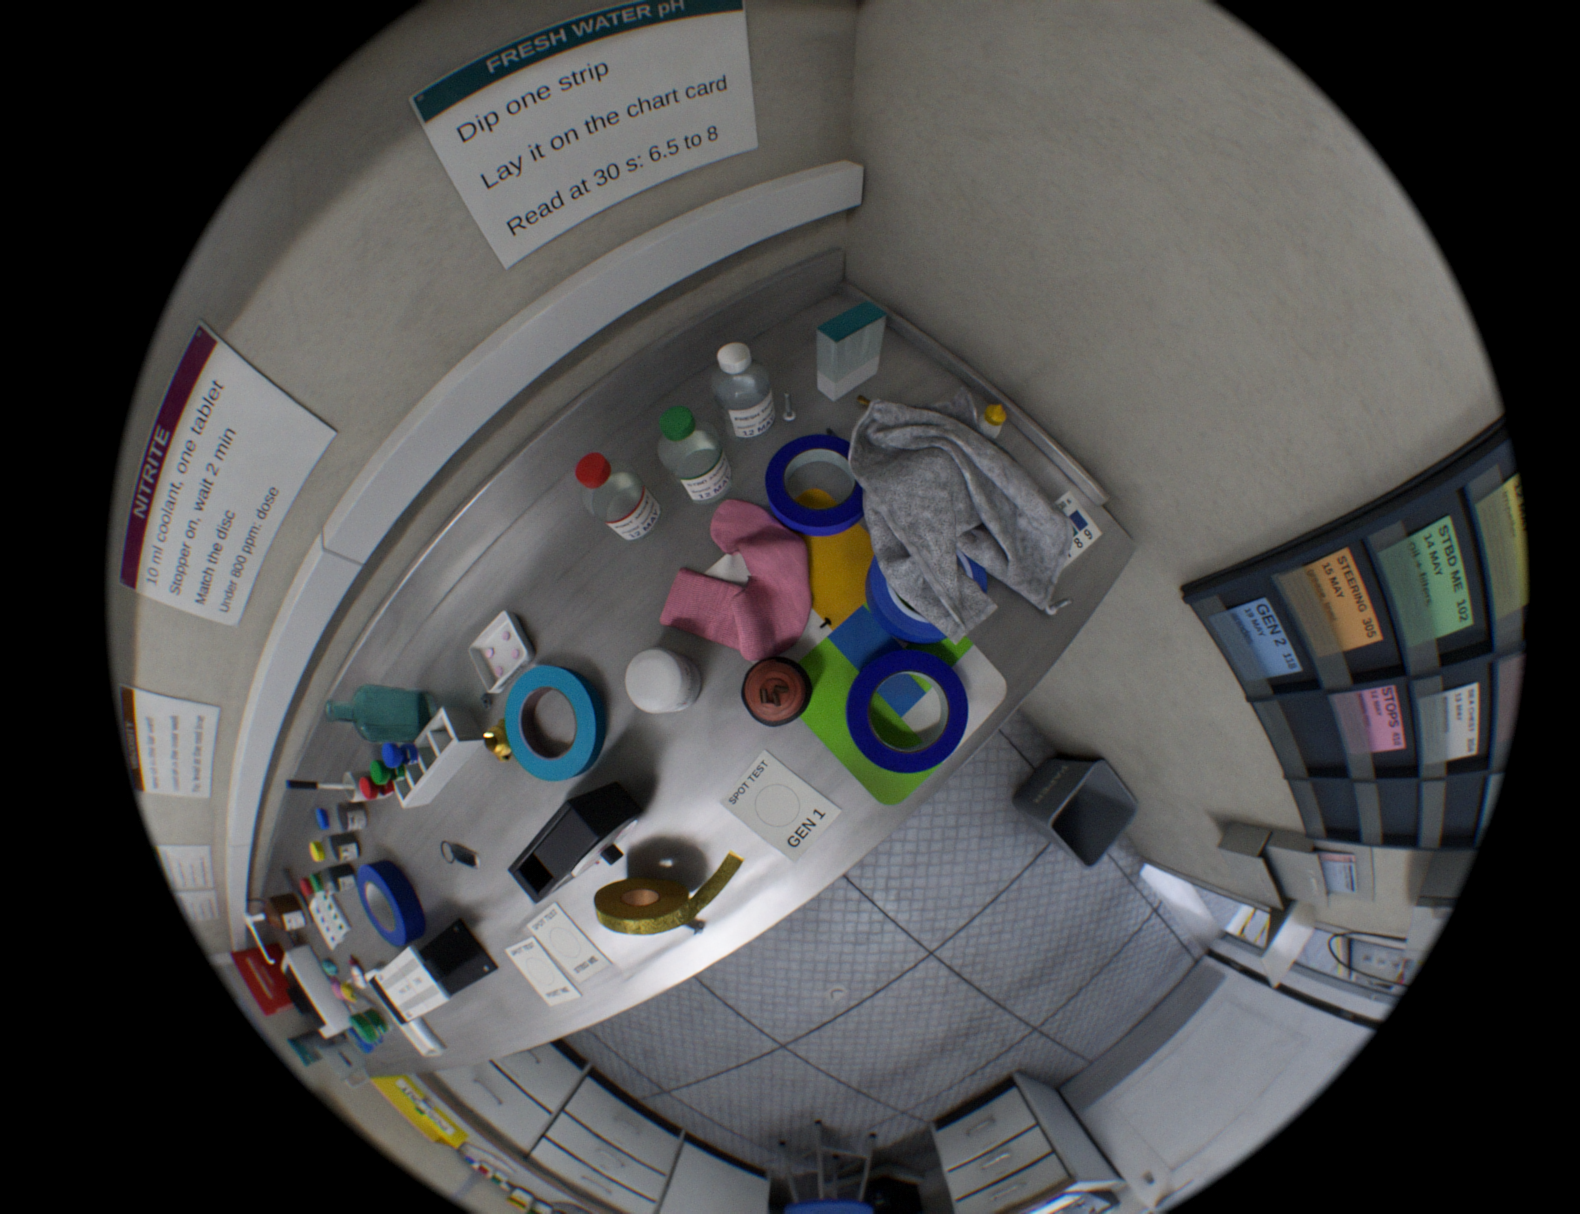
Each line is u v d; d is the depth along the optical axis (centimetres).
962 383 50.5
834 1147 72.6
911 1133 74.8
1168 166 13.0
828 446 45.0
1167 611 48.3
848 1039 95.0
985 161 25.0
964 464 38.3
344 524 23.3
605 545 45.0
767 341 52.4
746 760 39.3
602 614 43.0
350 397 18.8
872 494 38.2
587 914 34.3
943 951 105.0
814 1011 99.1
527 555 44.8
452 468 34.2
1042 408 46.1
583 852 27.7
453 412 27.5
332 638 30.1
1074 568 44.0
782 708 35.2
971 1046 91.3
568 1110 52.5
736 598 38.5
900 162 31.3
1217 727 48.9
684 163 25.3
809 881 36.1
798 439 45.3
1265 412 21.2
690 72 16.0
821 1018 98.2
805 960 105.2
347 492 23.6
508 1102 38.9
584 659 41.7
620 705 40.5
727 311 45.4
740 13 11.2
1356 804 19.3
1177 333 24.6
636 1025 94.4
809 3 11.7
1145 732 70.3
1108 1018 88.3
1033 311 36.5
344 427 19.9
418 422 25.0
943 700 38.9
